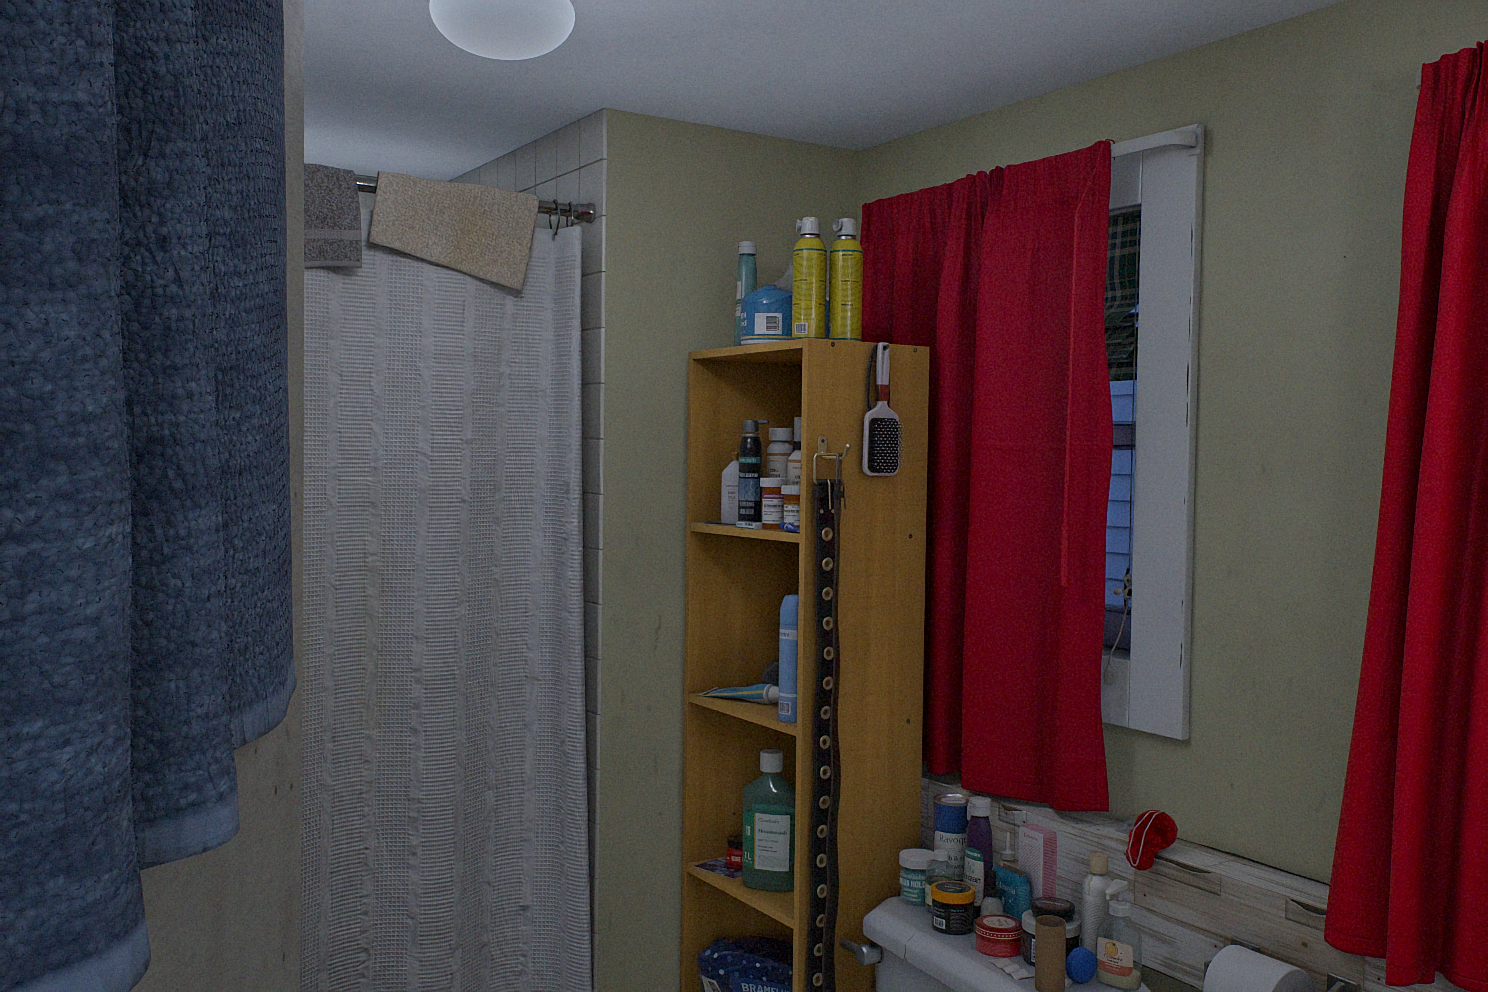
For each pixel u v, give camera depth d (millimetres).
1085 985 1992
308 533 2346
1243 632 2088
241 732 782
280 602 821
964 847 2362
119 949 550
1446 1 1817
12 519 514
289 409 916
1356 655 1928
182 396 637
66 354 523
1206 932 2029
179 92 631
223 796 662
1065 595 2263
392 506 2440
